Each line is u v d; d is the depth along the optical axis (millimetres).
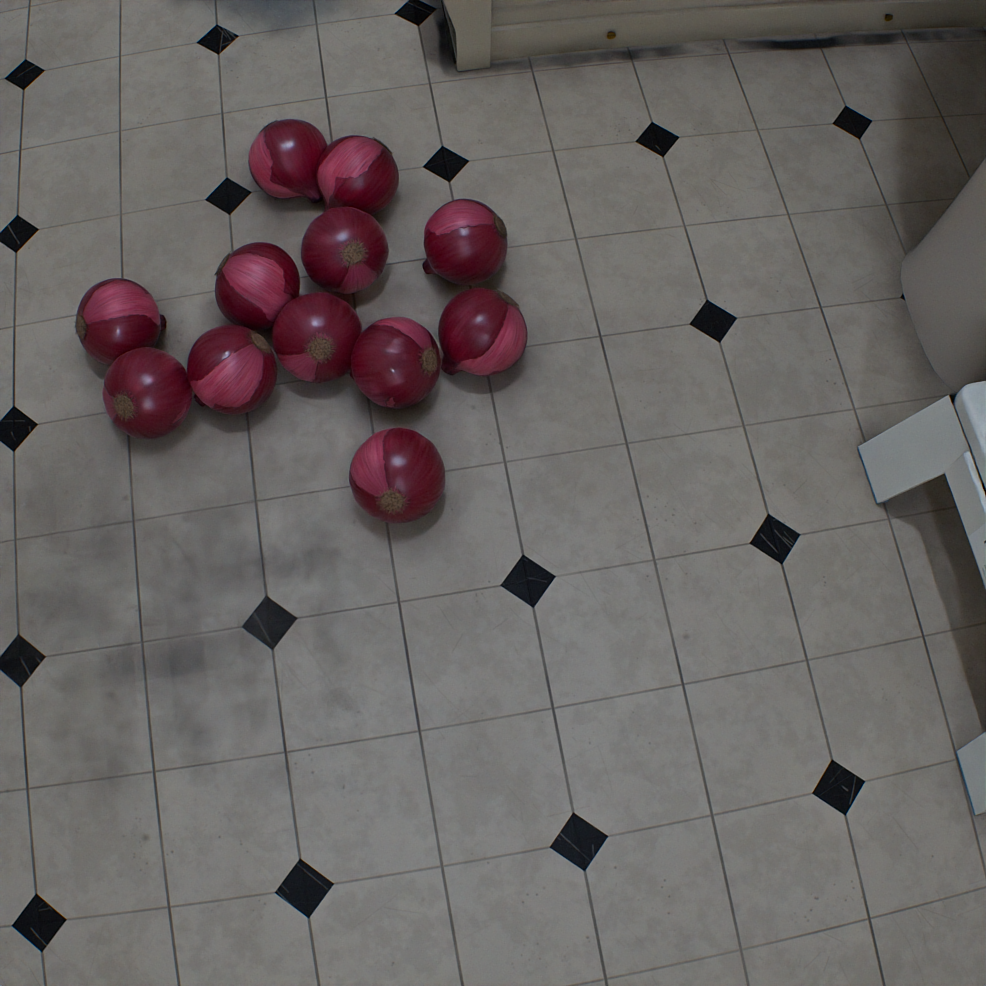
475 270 963
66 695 869
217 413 962
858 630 906
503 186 1056
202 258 1019
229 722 866
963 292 927
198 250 1022
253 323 950
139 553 914
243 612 899
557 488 945
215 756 856
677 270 1027
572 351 992
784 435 969
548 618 904
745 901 826
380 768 857
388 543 923
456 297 936
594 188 1058
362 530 927
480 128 1081
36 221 1032
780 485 951
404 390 914
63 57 1110
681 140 1083
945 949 813
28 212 1036
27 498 929
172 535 921
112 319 912
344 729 867
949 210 942
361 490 878
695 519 938
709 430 968
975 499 803
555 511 937
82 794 841
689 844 841
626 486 947
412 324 922
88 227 1030
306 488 939
